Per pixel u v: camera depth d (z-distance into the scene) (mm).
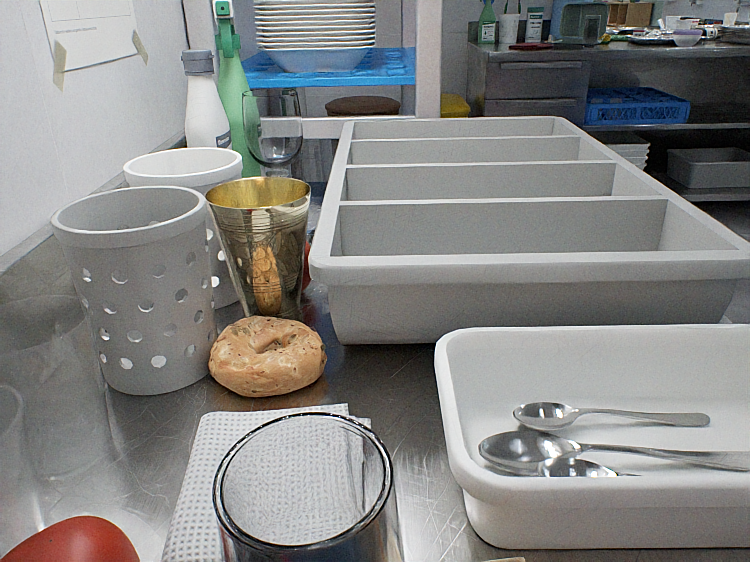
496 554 314
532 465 362
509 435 379
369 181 648
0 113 450
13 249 450
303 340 468
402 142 754
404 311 442
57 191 527
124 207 470
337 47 957
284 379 430
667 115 2955
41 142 504
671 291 432
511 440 377
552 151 758
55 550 255
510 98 2754
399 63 1108
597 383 416
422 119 874
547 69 2696
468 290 433
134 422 418
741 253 414
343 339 467
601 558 310
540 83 2723
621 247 543
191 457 367
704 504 280
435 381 455
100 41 611
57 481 369
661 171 3354
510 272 409
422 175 644
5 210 454
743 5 6032
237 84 799
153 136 753
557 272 409
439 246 545
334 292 435
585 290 433
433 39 876
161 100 782
